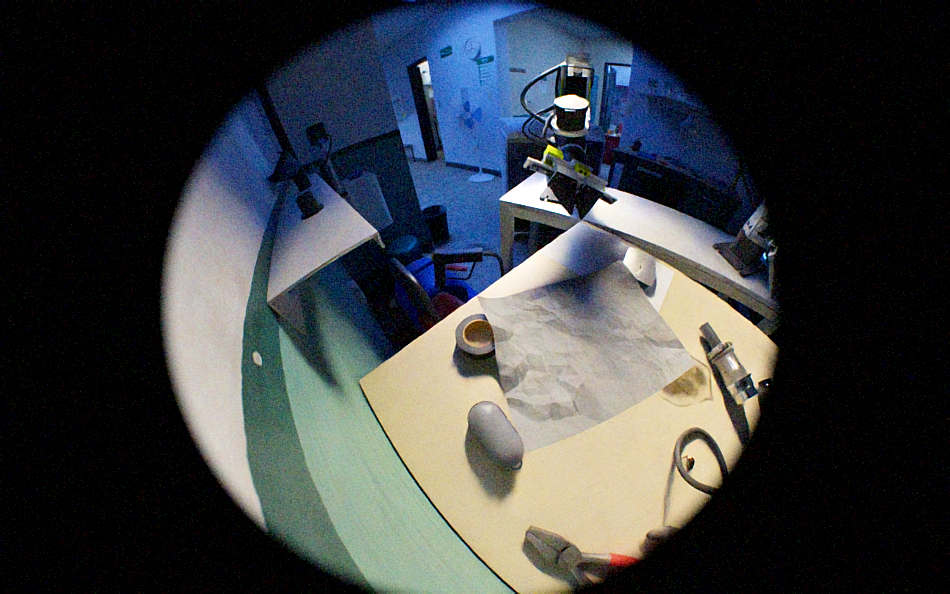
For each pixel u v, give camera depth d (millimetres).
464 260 688
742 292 294
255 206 217
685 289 288
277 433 78
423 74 3467
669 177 1033
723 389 172
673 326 250
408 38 2000
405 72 2657
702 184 852
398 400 240
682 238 407
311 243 203
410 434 213
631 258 321
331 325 319
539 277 345
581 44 2252
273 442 71
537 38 1879
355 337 437
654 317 265
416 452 199
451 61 1984
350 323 480
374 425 211
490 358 265
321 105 725
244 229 159
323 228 224
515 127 1165
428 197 2725
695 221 460
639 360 229
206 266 82
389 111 976
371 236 190
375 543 71
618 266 322
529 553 120
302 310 230
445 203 2513
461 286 1130
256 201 228
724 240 392
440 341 289
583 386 224
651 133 1172
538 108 2884
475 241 1888
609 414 197
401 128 4019
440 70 2213
